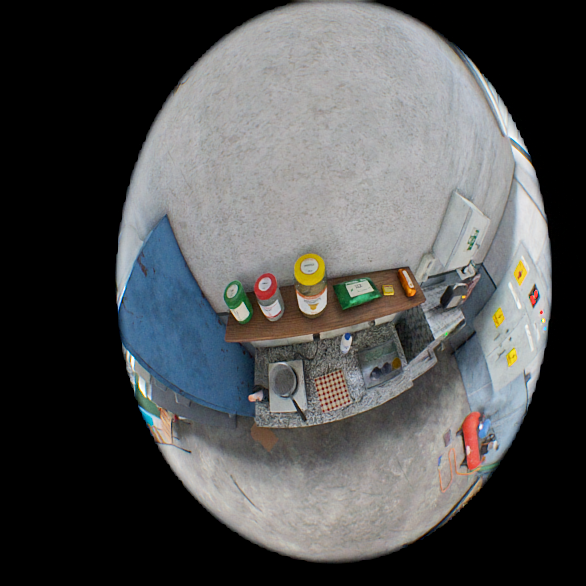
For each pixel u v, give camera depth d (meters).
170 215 0.229
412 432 1.122
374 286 0.618
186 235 0.316
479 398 0.896
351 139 0.323
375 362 0.933
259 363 0.868
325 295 0.500
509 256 0.621
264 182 0.344
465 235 0.460
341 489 0.764
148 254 0.128
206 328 0.493
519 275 0.405
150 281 0.142
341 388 0.823
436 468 0.674
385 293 0.614
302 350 0.967
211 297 0.540
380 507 0.529
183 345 0.297
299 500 0.620
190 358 0.324
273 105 0.214
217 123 0.172
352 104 0.254
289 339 0.930
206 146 0.194
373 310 0.573
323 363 0.924
